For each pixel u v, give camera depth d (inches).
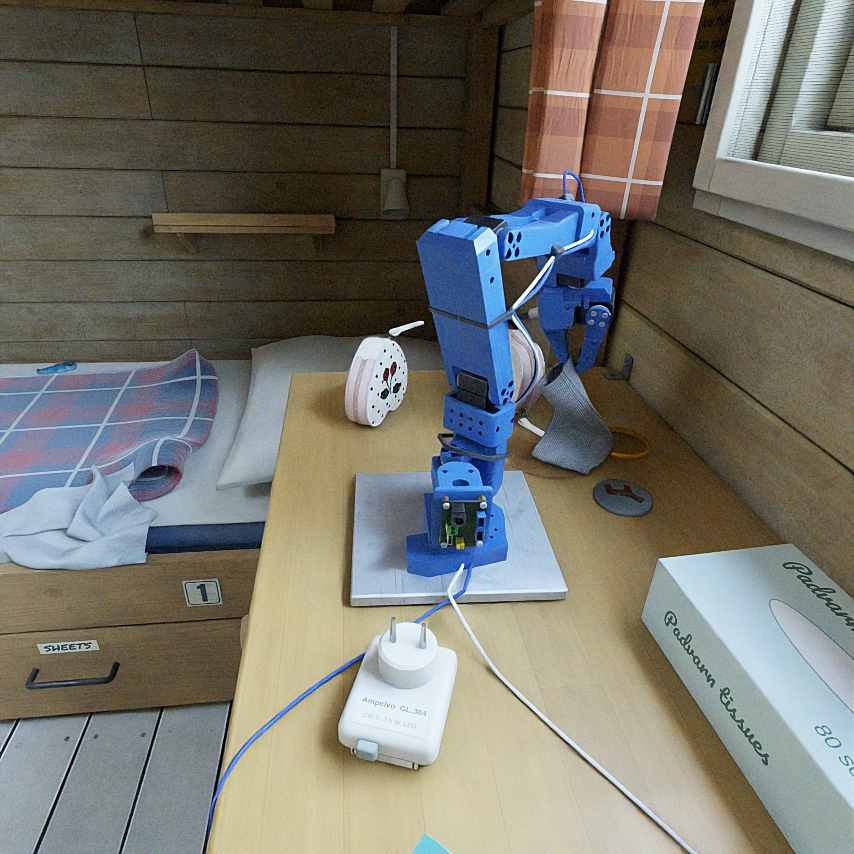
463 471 18.19
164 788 41.96
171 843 38.93
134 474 43.95
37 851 38.34
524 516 21.07
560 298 21.43
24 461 46.56
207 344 69.77
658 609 16.73
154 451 44.91
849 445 18.49
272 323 69.49
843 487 18.76
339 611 17.60
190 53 55.80
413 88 59.47
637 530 21.38
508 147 55.80
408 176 63.52
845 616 14.91
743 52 20.34
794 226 19.19
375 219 65.41
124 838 39.19
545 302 21.72
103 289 65.30
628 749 14.14
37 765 43.08
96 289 65.21
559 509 22.32
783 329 21.14
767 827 12.71
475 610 17.81
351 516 21.55
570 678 15.82
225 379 62.42
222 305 67.74
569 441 25.49
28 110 56.44
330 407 28.91
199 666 44.55
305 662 15.99
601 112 22.68
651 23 20.83
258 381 51.69
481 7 48.50
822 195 17.08
